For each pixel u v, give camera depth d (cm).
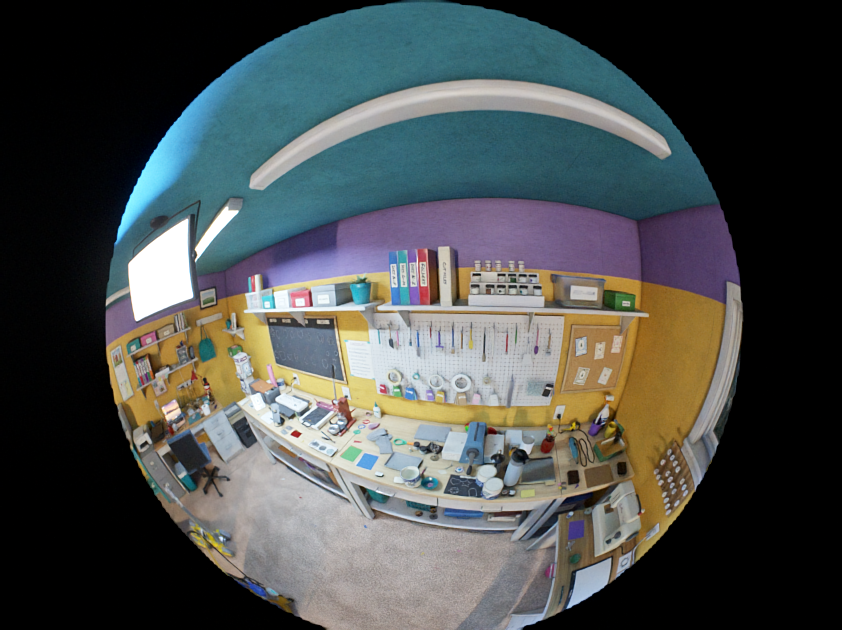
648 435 54.9
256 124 18.8
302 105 20.4
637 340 90.7
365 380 161.1
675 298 47.8
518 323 117.1
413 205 120.9
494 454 98.0
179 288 34.1
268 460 174.6
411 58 13.3
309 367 177.9
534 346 116.8
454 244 120.1
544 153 45.9
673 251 43.4
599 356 104.6
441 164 66.2
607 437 90.7
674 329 49.3
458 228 117.1
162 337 94.1
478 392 133.7
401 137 45.2
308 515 116.5
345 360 162.6
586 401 114.0
